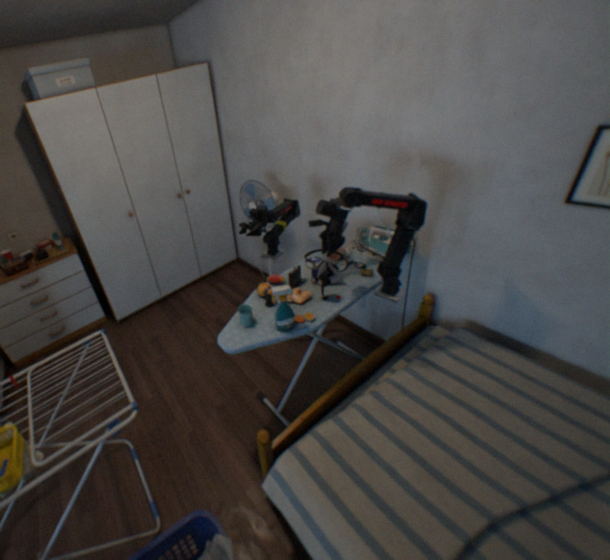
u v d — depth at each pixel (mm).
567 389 1112
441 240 1441
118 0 1808
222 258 3156
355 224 1824
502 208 1199
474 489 932
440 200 1378
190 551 1281
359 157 1633
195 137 2542
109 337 2690
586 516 855
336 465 1065
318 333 1679
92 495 1613
